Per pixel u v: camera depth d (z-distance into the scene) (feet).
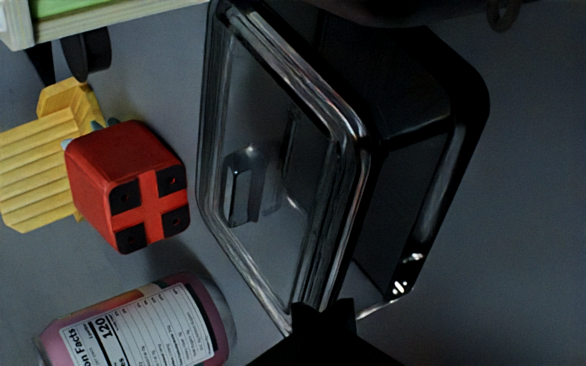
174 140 1.383
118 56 1.526
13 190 1.911
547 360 0.674
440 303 0.804
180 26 1.186
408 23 0.345
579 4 0.517
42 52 4.463
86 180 1.359
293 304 0.275
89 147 1.393
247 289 1.303
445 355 0.827
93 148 1.391
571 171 0.580
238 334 1.427
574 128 0.563
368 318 0.957
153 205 1.378
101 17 0.960
